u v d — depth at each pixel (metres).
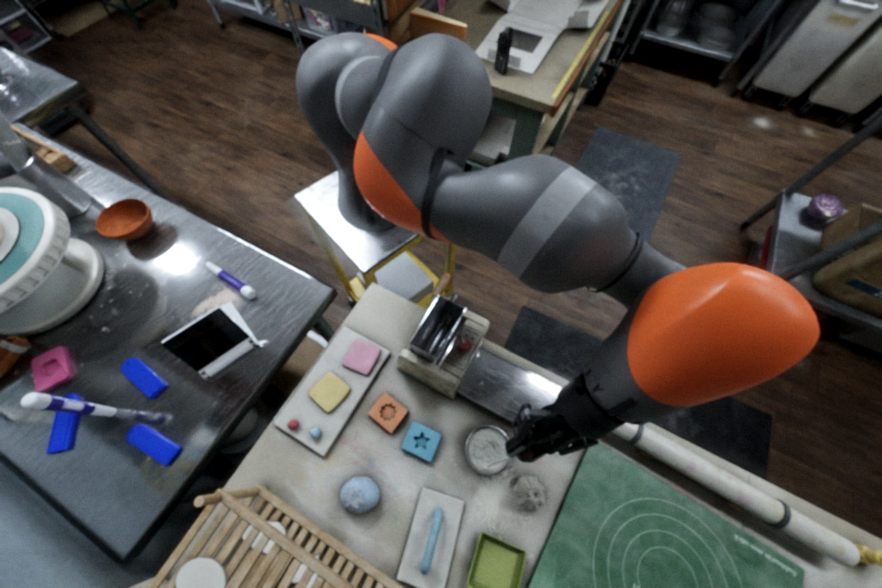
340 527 0.633
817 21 2.029
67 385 0.703
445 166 0.401
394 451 0.689
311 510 0.645
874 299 1.398
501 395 0.720
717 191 2.132
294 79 2.632
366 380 0.739
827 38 2.063
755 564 0.599
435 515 0.608
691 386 0.326
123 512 0.606
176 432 0.663
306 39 2.867
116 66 2.710
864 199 2.102
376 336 0.795
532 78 1.182
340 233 1.002
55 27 2.944
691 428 1.525
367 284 1.029
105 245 0.853
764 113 2.449
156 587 0.473
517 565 0.600
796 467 1.461
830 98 2.265
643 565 0.599
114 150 1.357
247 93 2.560
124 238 0.812
